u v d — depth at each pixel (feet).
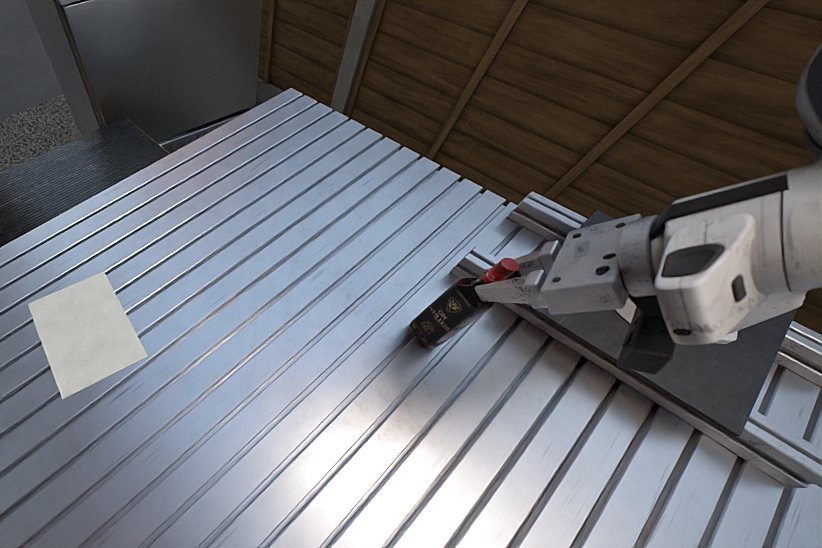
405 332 1.720
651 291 0.899
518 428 1.488
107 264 1.973
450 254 1.996
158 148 3.935
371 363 1.646
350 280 1.879
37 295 1.883
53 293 1.884
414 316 1.762
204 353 1.705
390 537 1.343
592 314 1.570
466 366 1.627
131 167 3.789
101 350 1.712
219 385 1.618
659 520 1.315
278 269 1.926
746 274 0.727
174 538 1.325
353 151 2.397
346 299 1.821
